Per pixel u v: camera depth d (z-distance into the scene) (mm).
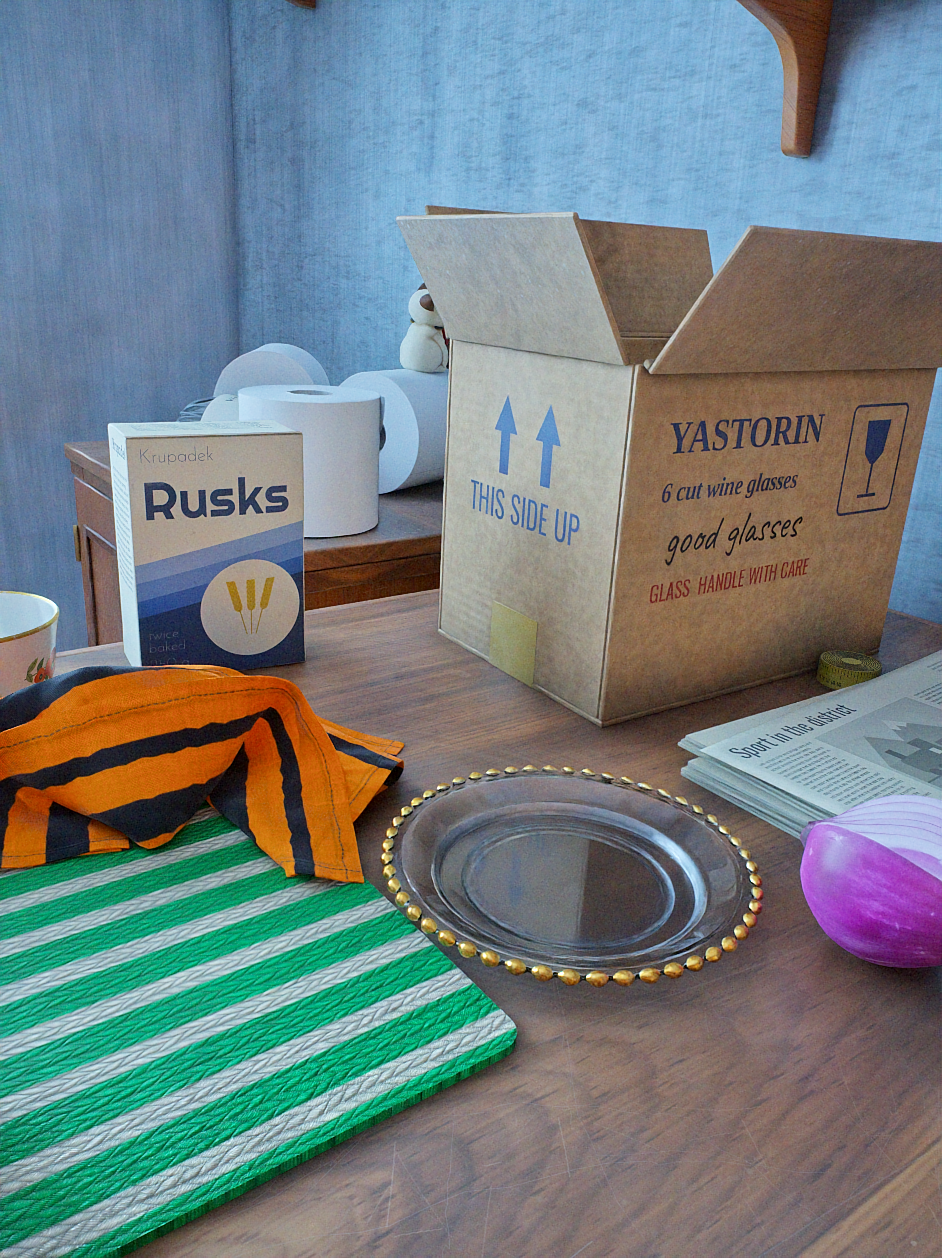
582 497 563
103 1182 279
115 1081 313
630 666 579
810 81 830
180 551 592
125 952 370
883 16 789
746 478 584
